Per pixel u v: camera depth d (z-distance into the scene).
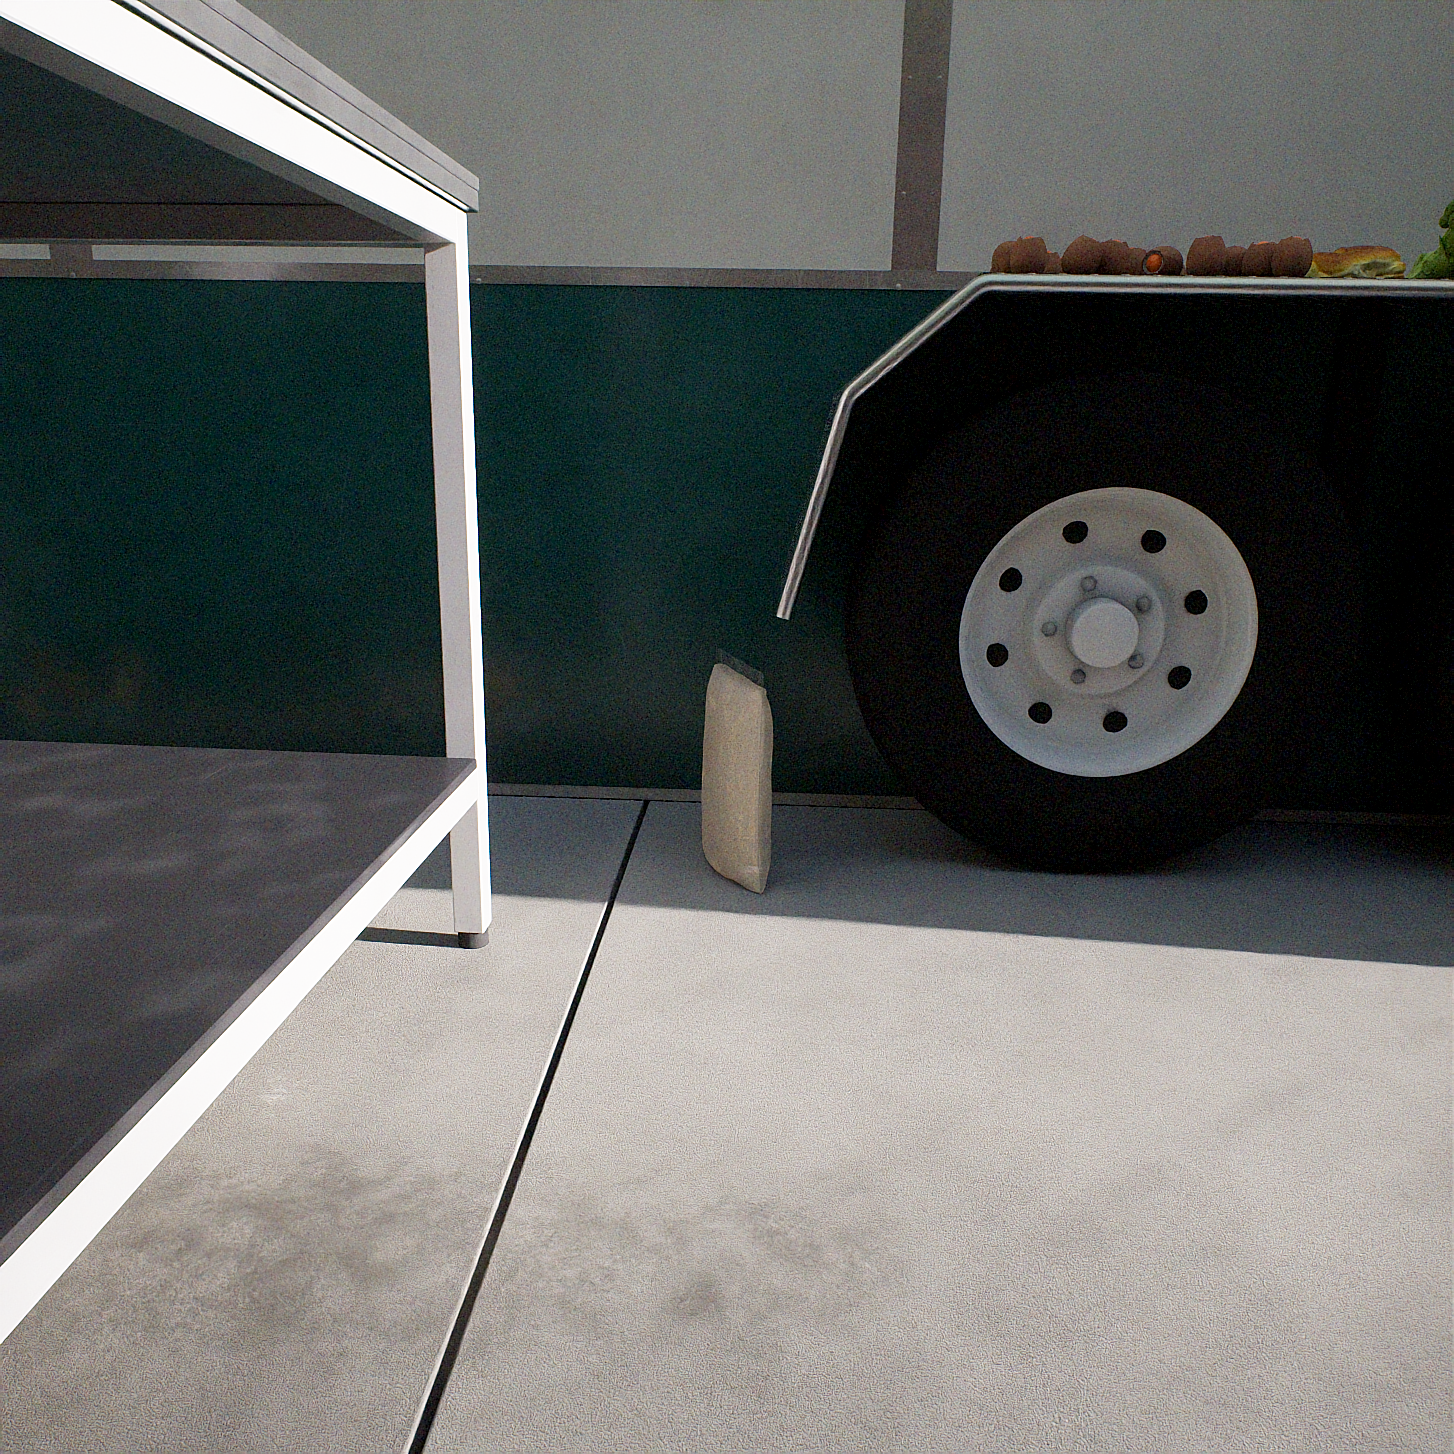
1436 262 1.491
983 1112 1.022
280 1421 0.696
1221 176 1.568
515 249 1.638
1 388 1.723
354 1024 1.148
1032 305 1.621
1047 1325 0.782
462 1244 0.847
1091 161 1.571
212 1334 0.760
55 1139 0.589
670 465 1.702
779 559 1.730
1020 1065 1.098
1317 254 1.430
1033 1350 0.760
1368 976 1.290
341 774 1.189
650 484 1.711
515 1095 1.034
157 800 1.100
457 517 1.188
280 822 1.047
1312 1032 1.168
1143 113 1.553
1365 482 1.639
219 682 1.824
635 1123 0.996
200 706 1.836
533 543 1.742
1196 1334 0.776
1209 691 1.533
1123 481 1.429
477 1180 0.918
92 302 1.685
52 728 1.859
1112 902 1.477
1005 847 1.549
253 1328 0.766
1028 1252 0.850
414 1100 1.023
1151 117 1.554
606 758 1.824
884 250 1.613
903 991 1.236
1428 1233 0.879
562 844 1.640
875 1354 0.755
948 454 1.426
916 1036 1.146
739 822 1.480
